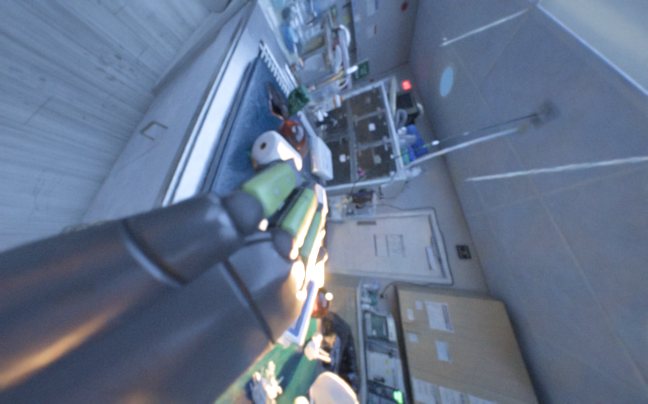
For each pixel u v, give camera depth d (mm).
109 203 379
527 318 1237
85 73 578
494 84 1295
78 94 558
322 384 271
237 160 265
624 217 693
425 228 2182
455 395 1319
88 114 577
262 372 252
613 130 694
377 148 1997
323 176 669
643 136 618
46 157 486
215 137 256
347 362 940
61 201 504
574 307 920
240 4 436
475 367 1326
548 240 1028
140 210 211
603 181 746
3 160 422
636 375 699
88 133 573
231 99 297
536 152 1040
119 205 323
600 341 817
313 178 627
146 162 341
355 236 2582
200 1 465
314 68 627
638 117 623
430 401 1370
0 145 420
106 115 621
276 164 60
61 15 535
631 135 647
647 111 598
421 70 2701
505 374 1243
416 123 2706
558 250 975
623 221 697
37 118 477
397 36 2838
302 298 60
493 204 1482
